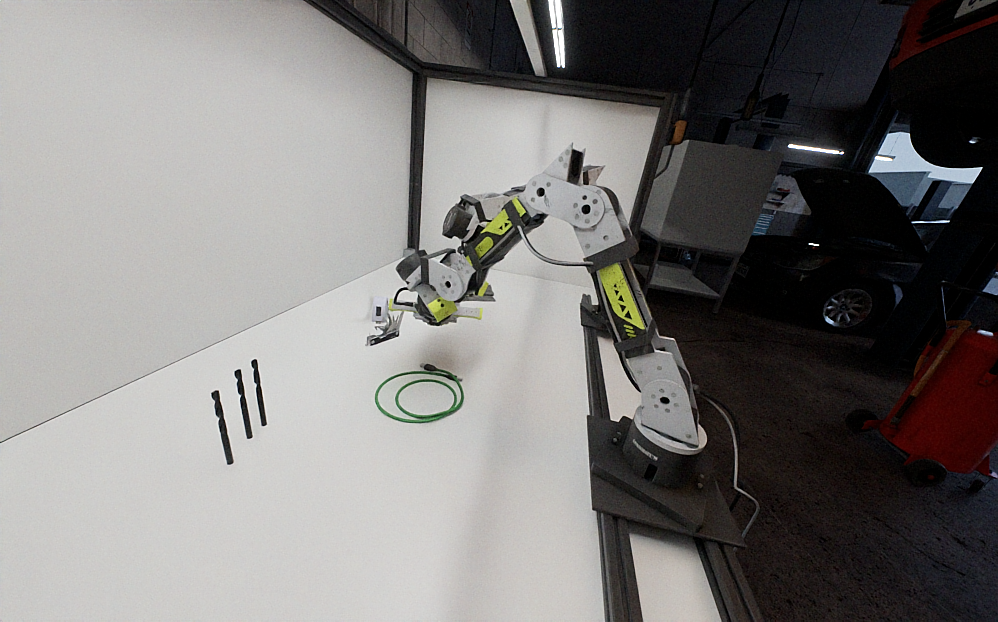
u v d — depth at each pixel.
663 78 10.225
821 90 9.216
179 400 0.547
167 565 0.344
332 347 0.751
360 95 0.995
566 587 0.377
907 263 3.580
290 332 0.783
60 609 0.303
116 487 0.407
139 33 0.492
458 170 1.389
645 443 0.459
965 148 1.982
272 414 0.548
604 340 0.989
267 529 0.388
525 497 0.474
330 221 0.975
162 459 0.449
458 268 0.537
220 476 0.438
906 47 1.728
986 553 1.436
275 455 0.479
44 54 0.411
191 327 0.648
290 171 0.803
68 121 0.441
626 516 0.429
